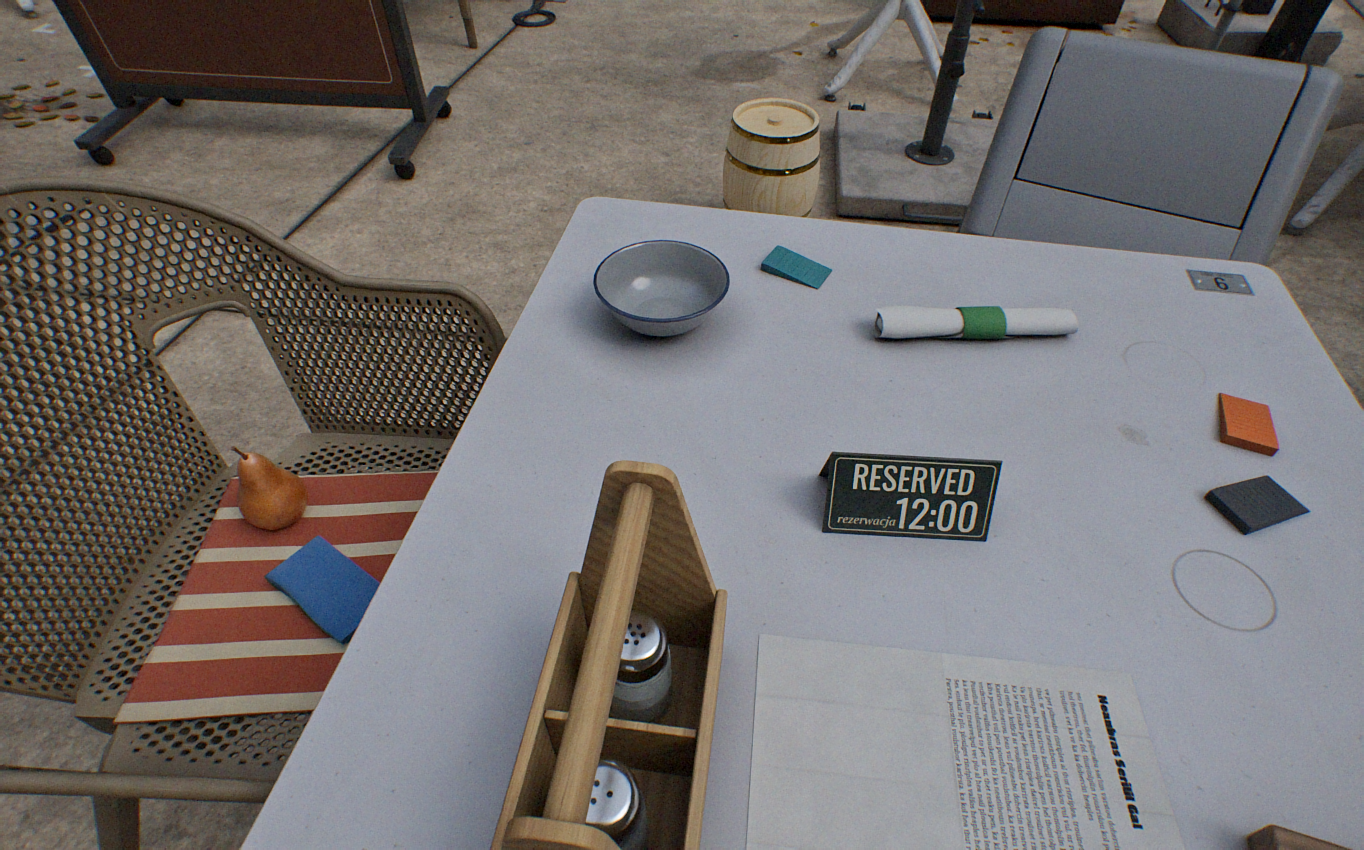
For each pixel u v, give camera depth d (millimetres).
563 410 636
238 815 1099
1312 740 458
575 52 3039
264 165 2376
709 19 3317
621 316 665
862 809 425
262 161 2393
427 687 470
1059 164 957
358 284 894
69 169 2327
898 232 831
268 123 2568
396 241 2104
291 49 2260
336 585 823
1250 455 615
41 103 2615
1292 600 523
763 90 2825
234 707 748
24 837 1080
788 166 1917
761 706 465
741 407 642
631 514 358
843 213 2208
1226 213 903
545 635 495
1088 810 427
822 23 3308
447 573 526
